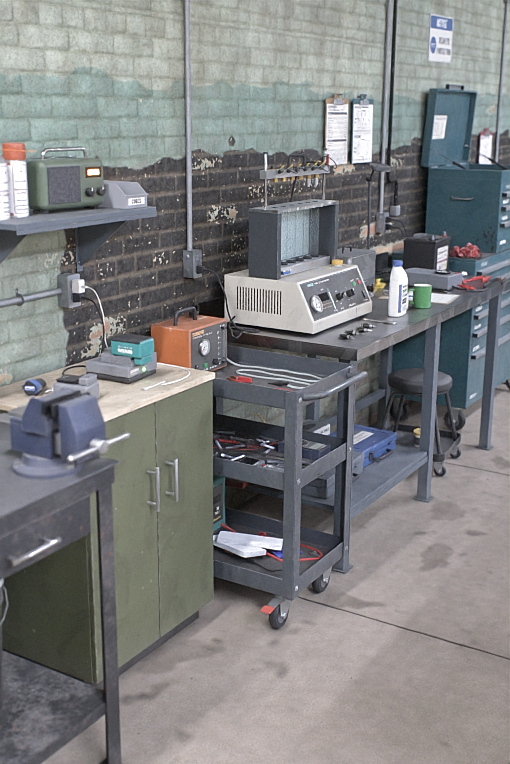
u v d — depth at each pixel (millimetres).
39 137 3025
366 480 4080
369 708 2932
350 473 3559
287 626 3394
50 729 2460
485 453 5128
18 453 2481
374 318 4031
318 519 4283
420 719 2881
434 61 5548
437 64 5603
